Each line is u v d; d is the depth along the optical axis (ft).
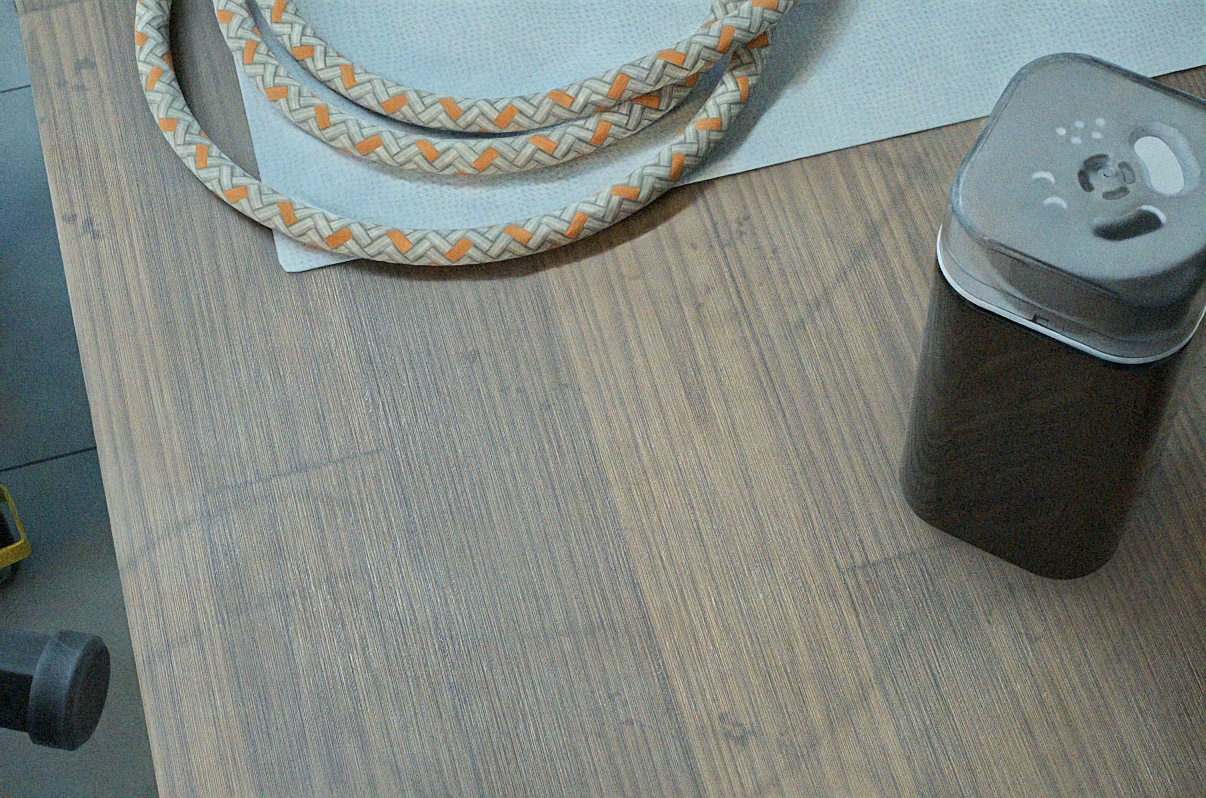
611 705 1.699
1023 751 1.672
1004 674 1.703
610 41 2.022
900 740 1.679
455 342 1.867
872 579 1.747
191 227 1.934
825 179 1.941
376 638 1.733
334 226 1.890
